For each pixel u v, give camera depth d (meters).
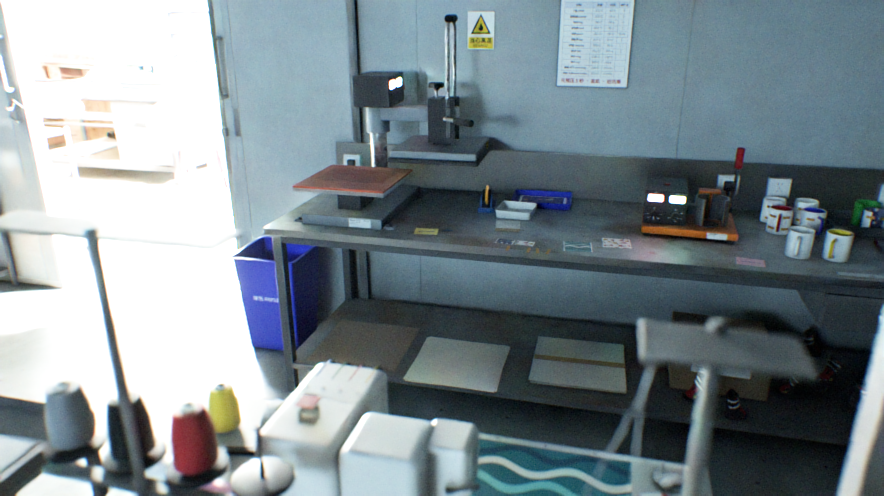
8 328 3.471
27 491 2.296
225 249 4.600
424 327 3.093
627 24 2.729
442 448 1.041
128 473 0.953
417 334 3.026
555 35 2.823
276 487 0.922
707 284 3.019
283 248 2.613
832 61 2.594
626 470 1.270
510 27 2.858
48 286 3.997
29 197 3.787
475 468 1.101
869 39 2.537
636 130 2.870
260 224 3.453
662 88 2.786
